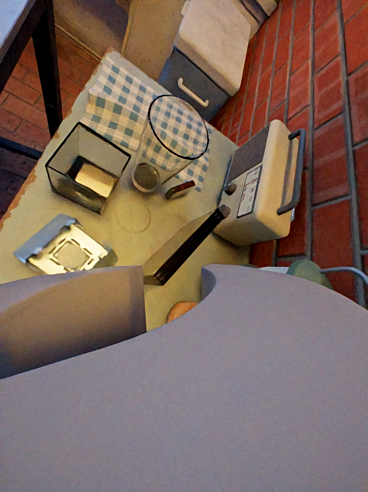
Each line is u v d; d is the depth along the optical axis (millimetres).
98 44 1253
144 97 390
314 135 436
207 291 60
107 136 335
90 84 339
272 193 323
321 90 468
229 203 383
